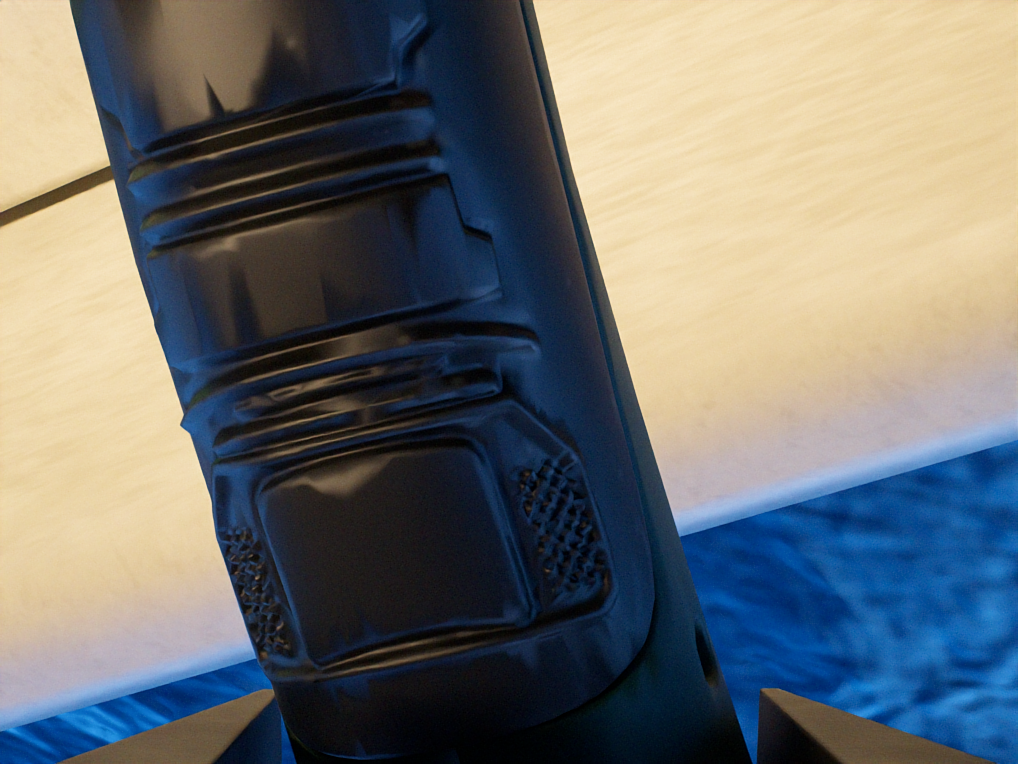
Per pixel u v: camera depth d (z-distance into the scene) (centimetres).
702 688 21.5
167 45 19.3
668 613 21.1
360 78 19.1
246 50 19.1
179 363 20.1
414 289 19.3
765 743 22.8
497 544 19.8
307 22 19.0
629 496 20.8
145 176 19.6
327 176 19.1
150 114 19.5
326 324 19.4
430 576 19.9
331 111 19.2
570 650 20.2
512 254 19.8
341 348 19.5
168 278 19.7
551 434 19.9
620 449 20.8
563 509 20.1
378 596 20.0
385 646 20.3
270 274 19.4
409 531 19.8
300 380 19.6
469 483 19.7
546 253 20.1
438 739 20.4
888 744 20.7
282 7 19.0
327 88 19.1
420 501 19.7
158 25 19.3
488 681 20.2
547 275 20.1
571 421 20.2
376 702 20.4
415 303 19.3
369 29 19.1
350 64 19.1
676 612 21.3
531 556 20.0
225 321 19.6
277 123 19.3
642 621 20.7
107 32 19.5
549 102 20.9
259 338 19.5
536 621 20.1
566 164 21.1
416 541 19.8
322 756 21.0
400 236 19.2
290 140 19.2
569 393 20.2
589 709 20.4
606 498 20.4
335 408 19.6
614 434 20.7
